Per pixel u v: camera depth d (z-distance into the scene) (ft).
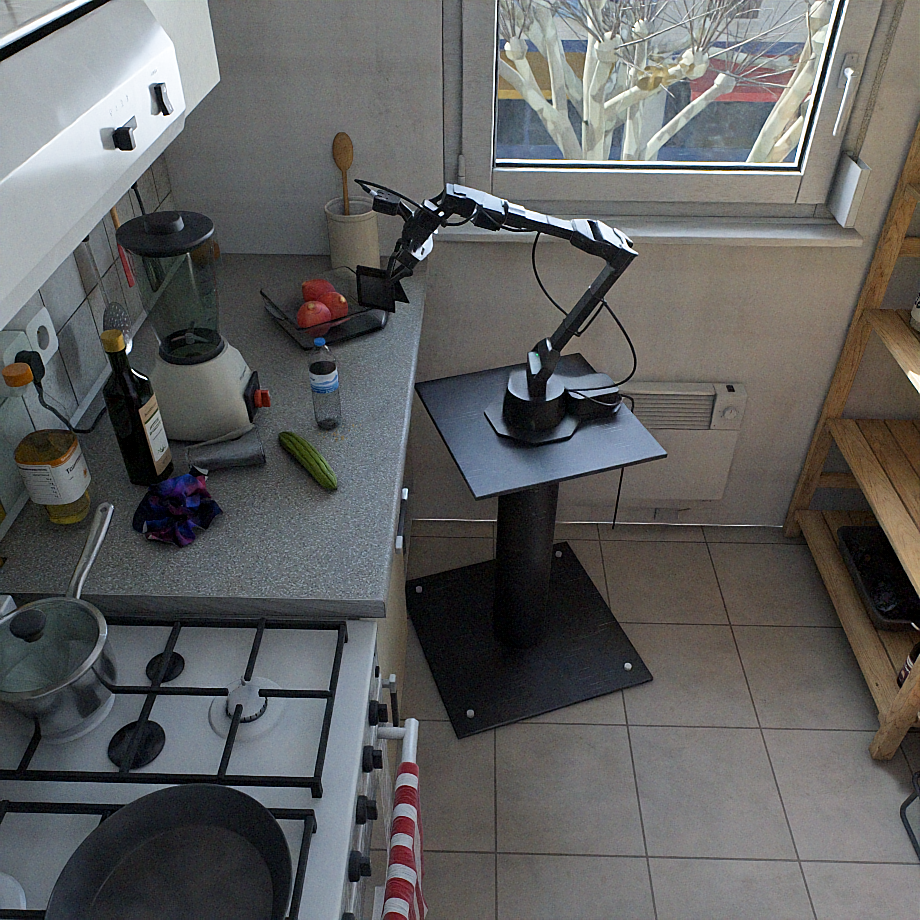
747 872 5.904
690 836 6.106
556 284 7.037
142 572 4.096
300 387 5.372
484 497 5.424
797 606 7.838
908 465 7.082
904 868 5.932
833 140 6.260
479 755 6.610
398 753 6.621
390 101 6.148
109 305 4.939
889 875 5.893
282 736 3.532
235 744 3.501
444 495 8.541
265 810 2.966
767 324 7.226
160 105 2.343
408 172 6.474
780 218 6.716
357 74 6.037
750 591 7.982
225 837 3.041
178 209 6.705
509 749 6.653
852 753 6.640
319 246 6.874
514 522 6.481
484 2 5.740
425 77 6.039
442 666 7.228
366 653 3.873
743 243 6.460
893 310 6.891
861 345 7.139
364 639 3.937
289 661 3.836
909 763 6.574
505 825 6.164
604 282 5.371
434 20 5.805
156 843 3.022
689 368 7.523
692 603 7.860
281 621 3.870
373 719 3.843
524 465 5.654
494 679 7.125
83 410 5.149
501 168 6.494
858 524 8.143
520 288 7.068
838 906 5.727
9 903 2.978
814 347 7.357
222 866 2.959
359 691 3.710
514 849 6.025
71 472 4.148
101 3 2.360
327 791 3.339
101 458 4.792
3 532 4.300
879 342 7.310
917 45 5.831
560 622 7.617
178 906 2.852
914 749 6.670
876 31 5.859
